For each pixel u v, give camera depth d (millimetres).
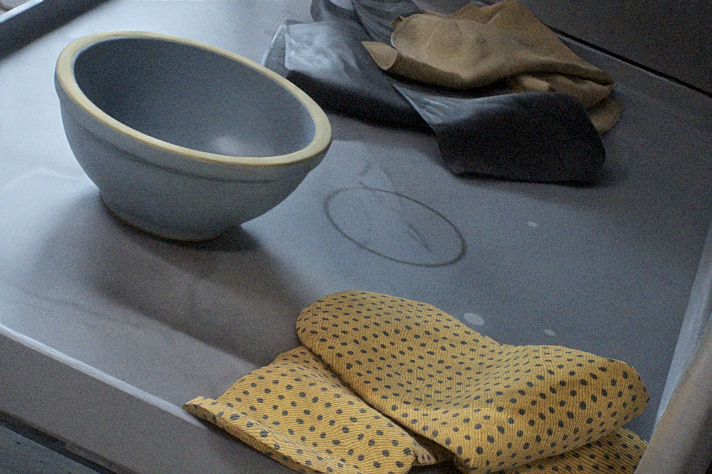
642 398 769
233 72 924
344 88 1071
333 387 744
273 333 812
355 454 715
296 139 896
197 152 801
